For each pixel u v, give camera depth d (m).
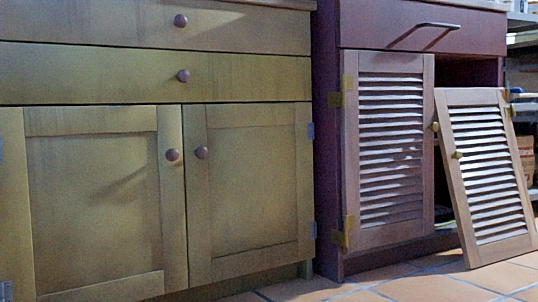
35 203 0.981
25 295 0.976
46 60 0.973
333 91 1.326
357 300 1.250
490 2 1.631
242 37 1.212
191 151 1.153
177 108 1.128
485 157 1.590
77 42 1.002
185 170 1.148
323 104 1.367
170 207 1.132
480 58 1.716
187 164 1.149
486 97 1.654
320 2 1.349
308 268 1.392
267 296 1.294
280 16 1.271
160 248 1.129
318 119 1.391
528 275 1.401
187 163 1.149
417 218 1.499
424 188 1.508
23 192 0.963
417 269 1.476
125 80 1.059
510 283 1.343
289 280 1.408
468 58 1.700
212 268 1.201
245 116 1.229
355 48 1.336
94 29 1.019
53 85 0.982
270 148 1.282
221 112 1.191
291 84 1.302
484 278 1.387
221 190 1.208
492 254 1.511
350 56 1.312
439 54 1.547
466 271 1.449
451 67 1.884
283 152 1.306
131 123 1.071
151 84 1.091
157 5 1.090
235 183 1.229
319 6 1.353
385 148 1.417
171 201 1.132
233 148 1.220
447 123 1.527
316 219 1.433
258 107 1.249
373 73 1.382
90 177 1.035
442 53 1.545
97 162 1.041
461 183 1.504
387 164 1.428
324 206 1.396
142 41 1.075
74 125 1.008
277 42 1.270
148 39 1.082
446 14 1.521
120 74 1.053
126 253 1.087
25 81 0.955
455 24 1.548
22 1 0.945
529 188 2.146
